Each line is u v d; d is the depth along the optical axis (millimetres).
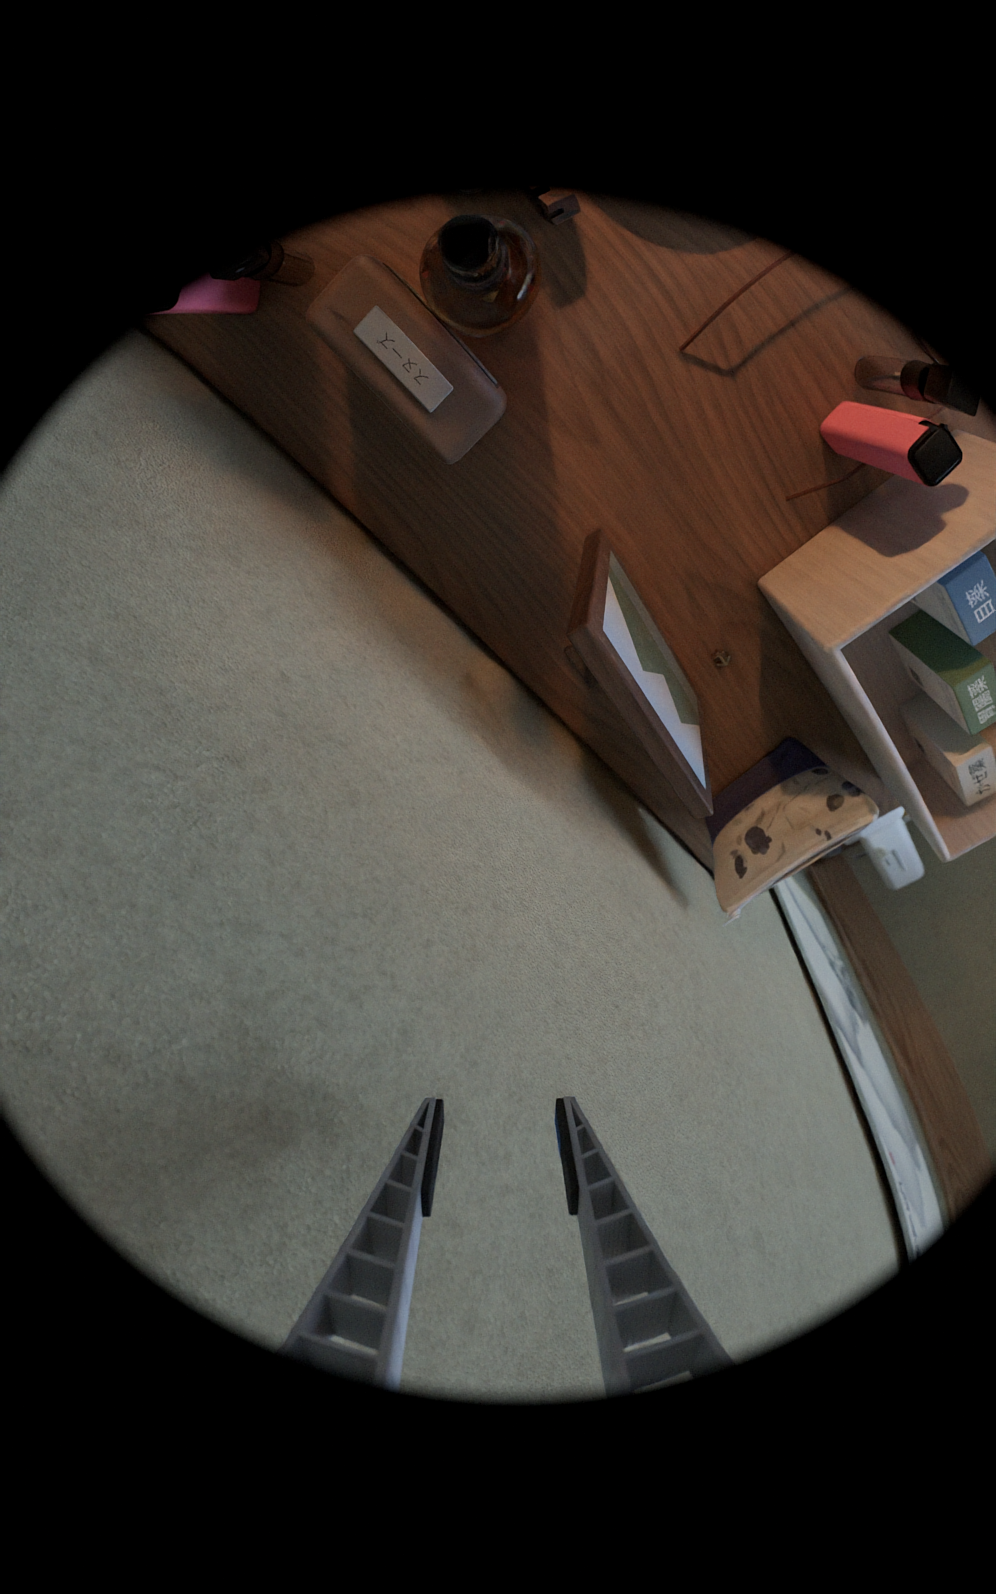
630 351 274
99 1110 95
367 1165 133
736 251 234
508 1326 133
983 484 248
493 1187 159
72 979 104
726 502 329
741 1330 205
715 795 497
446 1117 161
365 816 207
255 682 197
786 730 448
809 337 263
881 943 1308
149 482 204
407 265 244
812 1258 296
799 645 382
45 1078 90
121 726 144
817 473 315
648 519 338
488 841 266
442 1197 144
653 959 346
